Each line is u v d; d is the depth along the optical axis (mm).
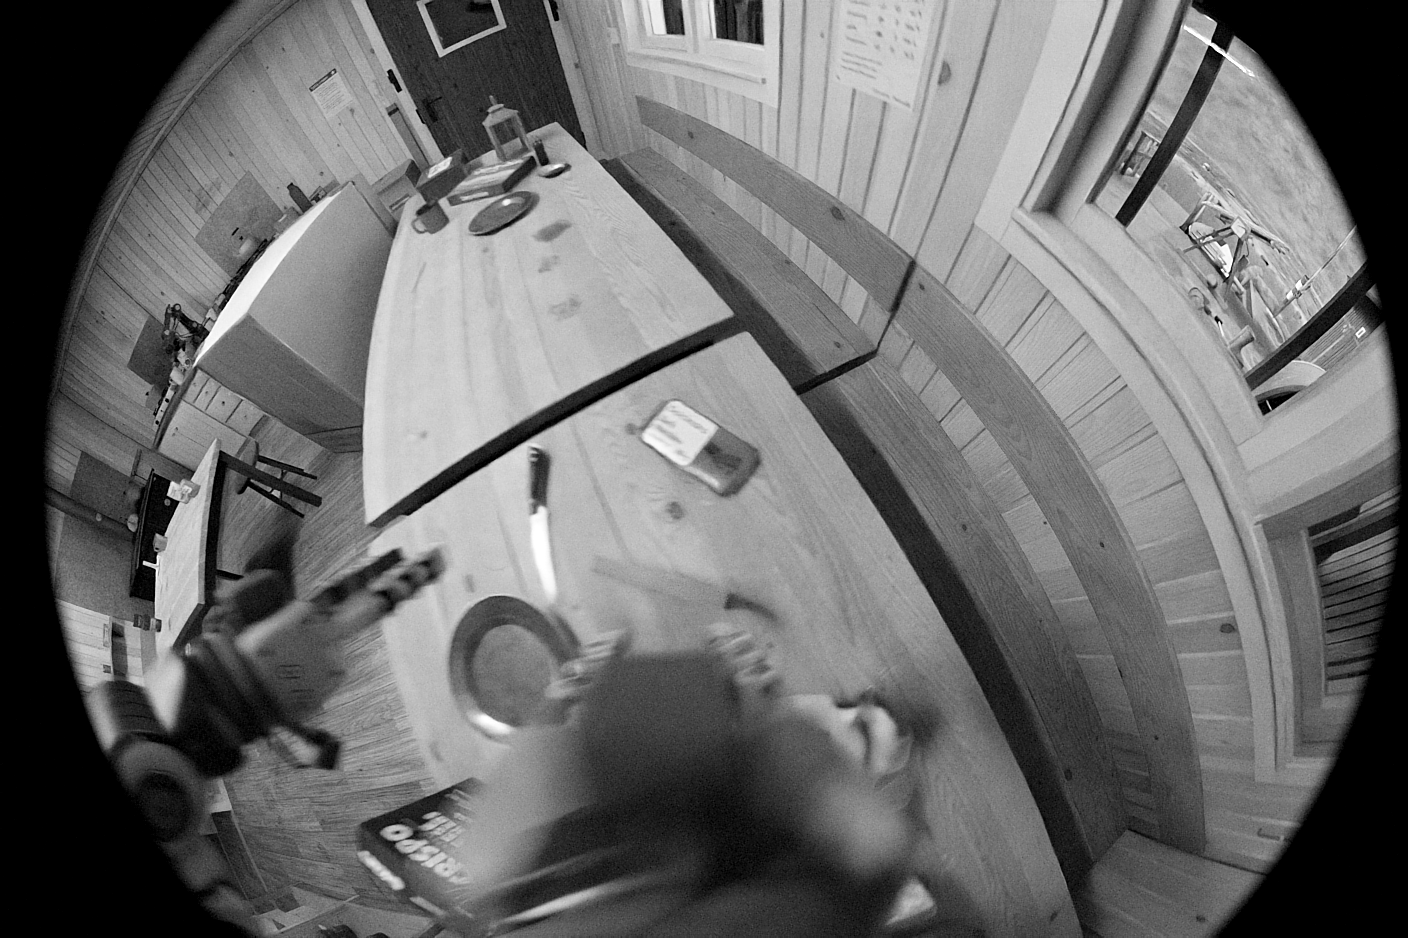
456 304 667
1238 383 186
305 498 1244
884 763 286
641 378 666
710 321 580
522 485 498
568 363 570
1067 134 226
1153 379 289
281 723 82
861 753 308
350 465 1419
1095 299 329
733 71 645
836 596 423
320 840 634
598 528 470
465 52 1053
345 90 753
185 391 861
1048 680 580
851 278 849
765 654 405
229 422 1338
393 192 1367
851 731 311
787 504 467
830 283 941
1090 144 231
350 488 1369
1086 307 349
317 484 1400
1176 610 316
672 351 588
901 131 454
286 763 793
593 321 600
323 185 1147
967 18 201
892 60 351
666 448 493
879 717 303
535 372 569
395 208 1458
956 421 761
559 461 508
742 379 536
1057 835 412
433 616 433
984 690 598
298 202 1039
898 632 401
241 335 532
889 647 396
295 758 820
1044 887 209
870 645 399
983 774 317
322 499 1362
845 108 512
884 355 898
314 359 757
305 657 104
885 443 810
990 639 636
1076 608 570
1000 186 367
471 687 387
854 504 461
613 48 1053
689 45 759
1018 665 606
